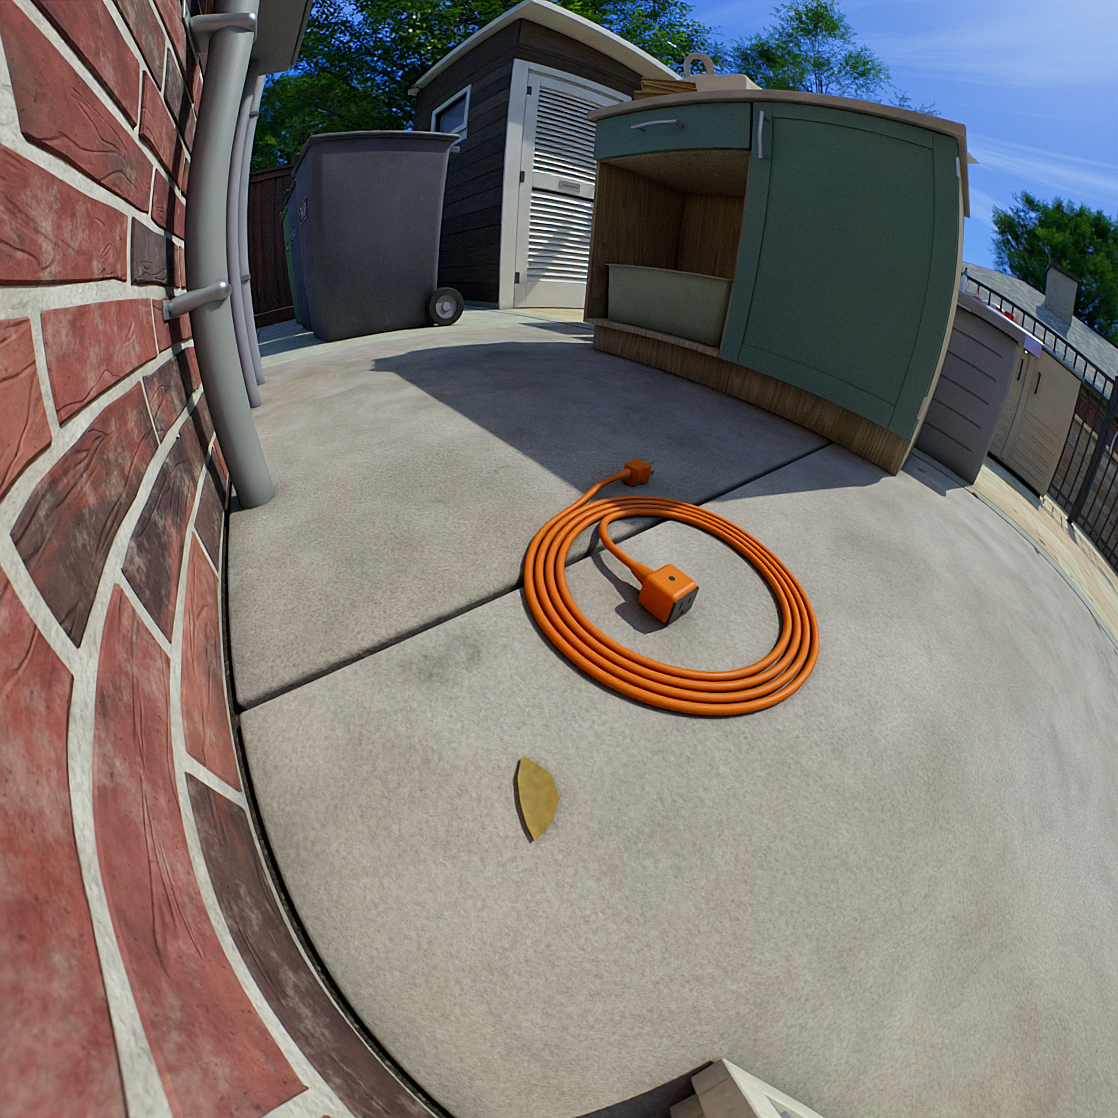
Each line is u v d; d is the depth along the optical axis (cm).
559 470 53.7
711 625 33.2
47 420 6.1
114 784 6.7
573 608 32.8
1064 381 67.0
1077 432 106.8
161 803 9.3
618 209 101.1
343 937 13.4
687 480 54.5
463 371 96.3
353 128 304.9
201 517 31.1
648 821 20.5
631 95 169.5
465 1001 11.7
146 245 13.5
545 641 31.0
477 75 143.2
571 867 18.3
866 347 59.0
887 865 15.7
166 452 24.1
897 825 17.9
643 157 76.0
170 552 20.9
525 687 27.7
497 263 233.9
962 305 58.7
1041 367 81.2
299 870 15.8
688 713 26.5
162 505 21.0
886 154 27.7
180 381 29.2
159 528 19.7
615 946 14.7
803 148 42.2
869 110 20.8
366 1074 5.2
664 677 27.9
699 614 34.2
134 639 12.8
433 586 35.0
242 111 24.2
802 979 11.1
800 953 12.6
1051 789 12.5
